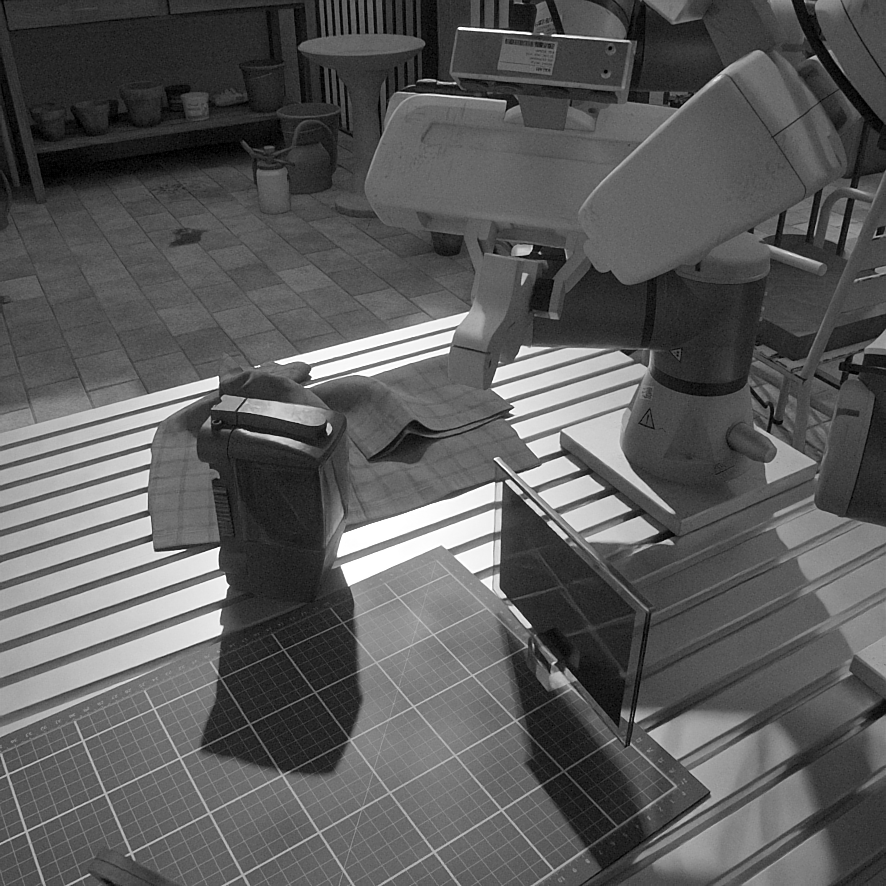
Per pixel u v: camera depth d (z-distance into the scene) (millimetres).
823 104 386
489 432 915
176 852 523
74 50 4239
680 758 579
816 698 618
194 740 593
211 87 4637
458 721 605
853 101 345
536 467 865
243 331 2795
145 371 2580
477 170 506
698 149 297
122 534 785
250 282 3130
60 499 830
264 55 4691
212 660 654
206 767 574
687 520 765
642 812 543
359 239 3480
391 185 515
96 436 923
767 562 744
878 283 1506
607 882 519
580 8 500
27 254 3423
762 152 294
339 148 4650
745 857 518
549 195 495
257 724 604
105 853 278
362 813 545
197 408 920
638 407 826
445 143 517
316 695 625
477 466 864
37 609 704
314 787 561
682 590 715
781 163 295
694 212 305
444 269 3206
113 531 788
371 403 928
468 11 3275
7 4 3523
